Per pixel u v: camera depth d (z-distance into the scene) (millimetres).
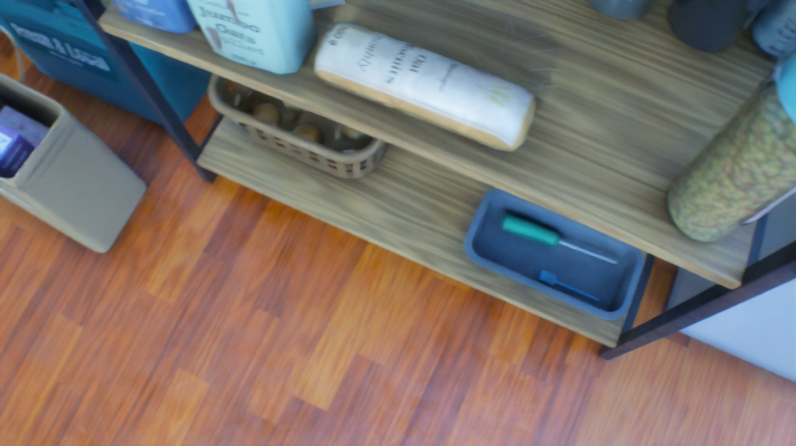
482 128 564
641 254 921
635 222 577
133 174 1088
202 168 1081
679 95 623
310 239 1108
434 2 670
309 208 1010
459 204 1005
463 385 1015
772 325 832
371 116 623
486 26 657
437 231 991
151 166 1167
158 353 1046
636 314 955
